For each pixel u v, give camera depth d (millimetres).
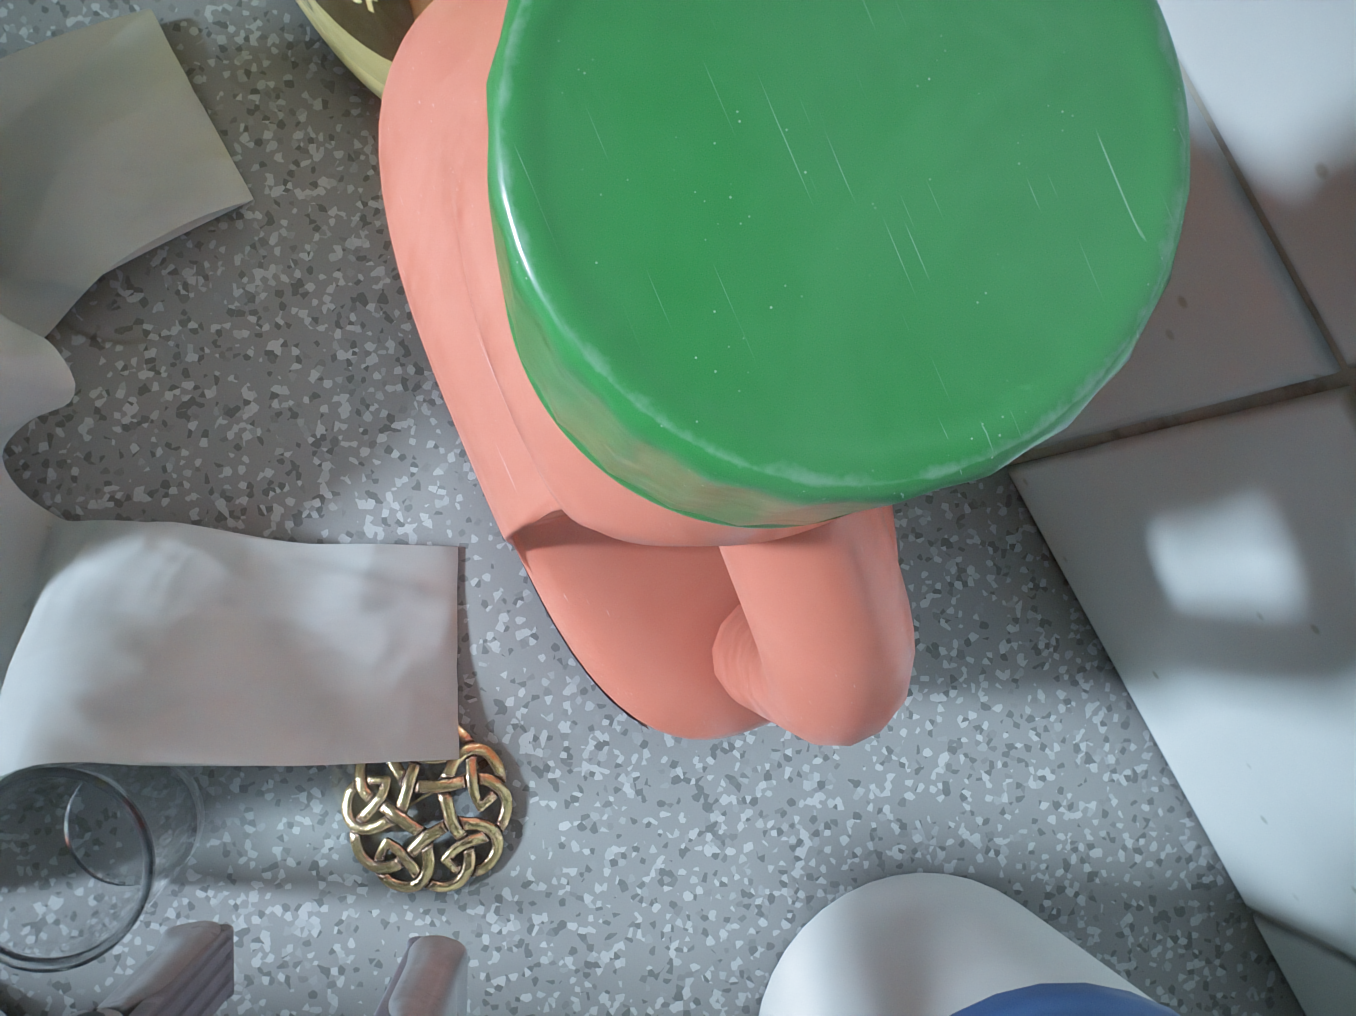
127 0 331
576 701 334
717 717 241
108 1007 209
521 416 141
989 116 90
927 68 90
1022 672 347
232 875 323
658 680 235
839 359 88
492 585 333
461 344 165
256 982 322
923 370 89
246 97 333
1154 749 349
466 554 333
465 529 333
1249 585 256
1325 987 324
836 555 153
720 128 88
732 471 87
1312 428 210
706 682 237
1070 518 322
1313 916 309
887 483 88
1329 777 266
